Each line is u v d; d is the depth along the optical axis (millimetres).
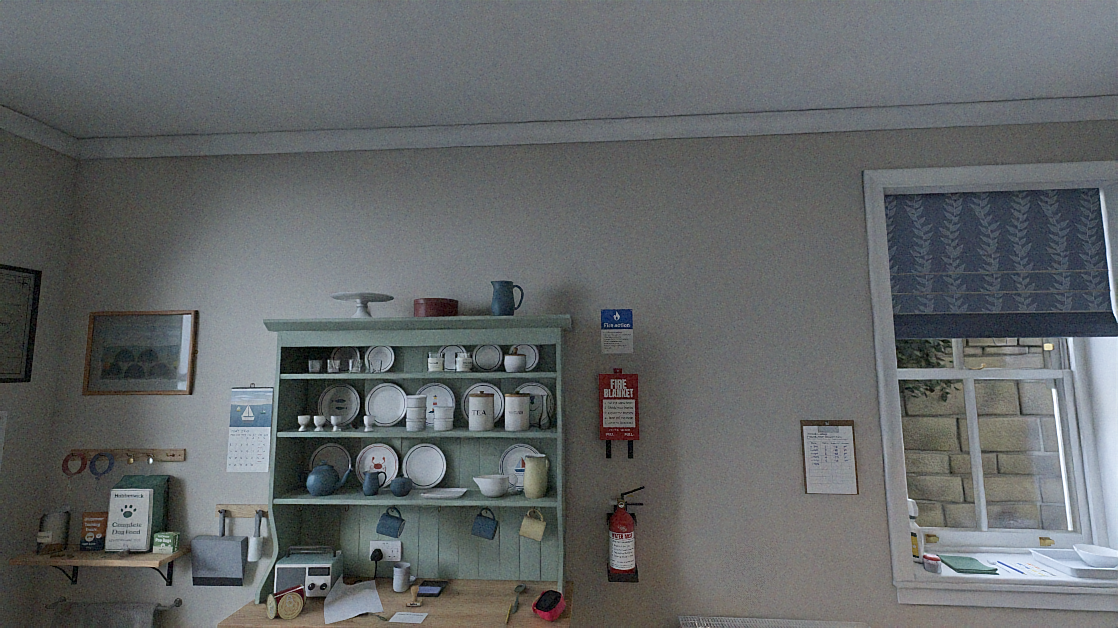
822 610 2211
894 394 2273
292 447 2316
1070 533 2436
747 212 2417
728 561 2259
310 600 2106
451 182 2540
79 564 2265
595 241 2456
